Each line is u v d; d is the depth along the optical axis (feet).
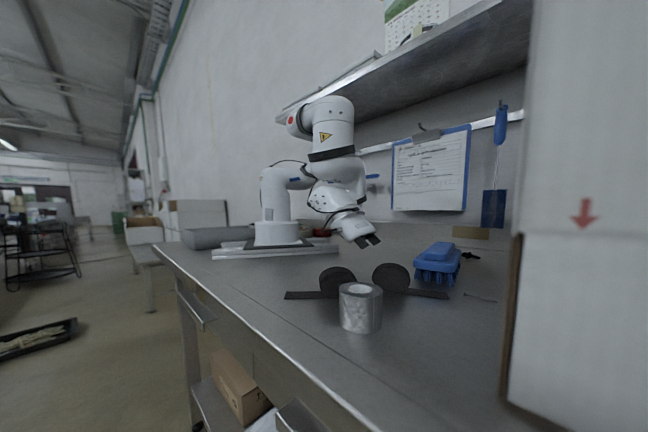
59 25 10.642
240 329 0.784
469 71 1.829
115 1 8.027
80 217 16.613
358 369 0.525
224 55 5.709
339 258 1.728
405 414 0.409
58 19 10.305
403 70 1.808
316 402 0.495
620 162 0.309
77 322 4.244
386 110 2.548
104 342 3.831
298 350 0.597
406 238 2.520
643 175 0.297
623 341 0.322
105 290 6.321
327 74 3.272
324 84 2.366
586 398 0.355
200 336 3.985
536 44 0.358
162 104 11.660
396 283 1.011
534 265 0.382
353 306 0.685
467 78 1.929
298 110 1.408
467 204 2.154
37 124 23.946
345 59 3.015
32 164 26.976
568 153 0.342
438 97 2.243
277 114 4.284
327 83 2.331
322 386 0.479
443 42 1.505
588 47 0.319
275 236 1.845
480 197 2.073
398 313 0.820
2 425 2.363
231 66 5.486
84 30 10.831
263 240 1.870
